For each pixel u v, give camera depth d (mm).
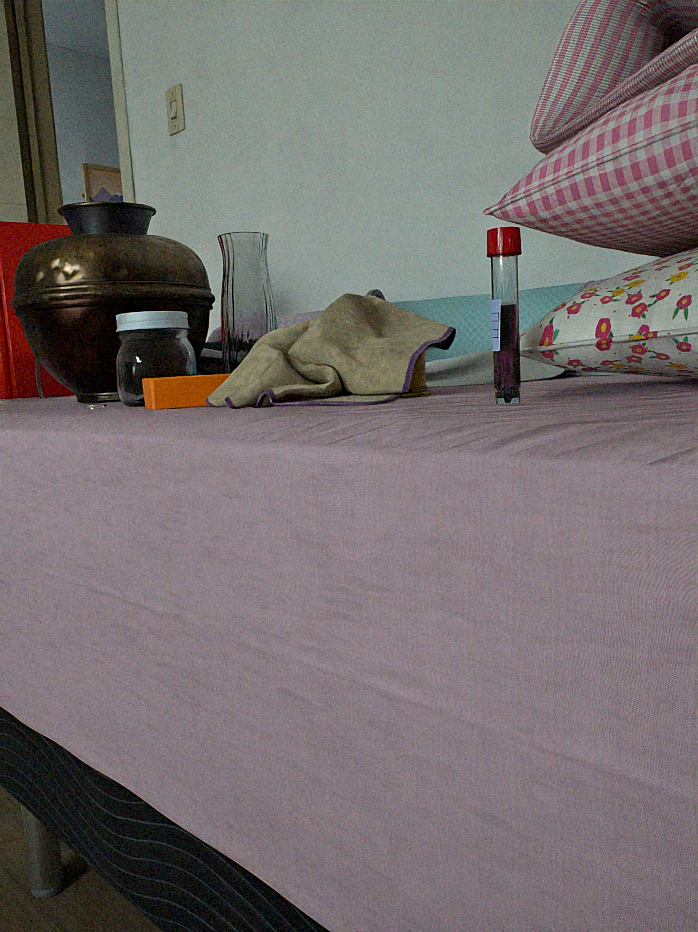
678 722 265
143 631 530
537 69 1308
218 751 484
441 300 1349
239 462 428
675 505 257
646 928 286
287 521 403
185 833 545
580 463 283
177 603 493
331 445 379
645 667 271
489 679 322
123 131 2216
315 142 1700
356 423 394
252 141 1847
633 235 506
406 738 362
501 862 331
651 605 266
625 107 454
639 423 305
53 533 611
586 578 283
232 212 1938
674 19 513
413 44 1479
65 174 4832
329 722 402
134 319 727
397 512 346
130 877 621
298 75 1708
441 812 353
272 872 467
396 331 628
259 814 462
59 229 1254
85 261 805
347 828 403
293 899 454
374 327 615
